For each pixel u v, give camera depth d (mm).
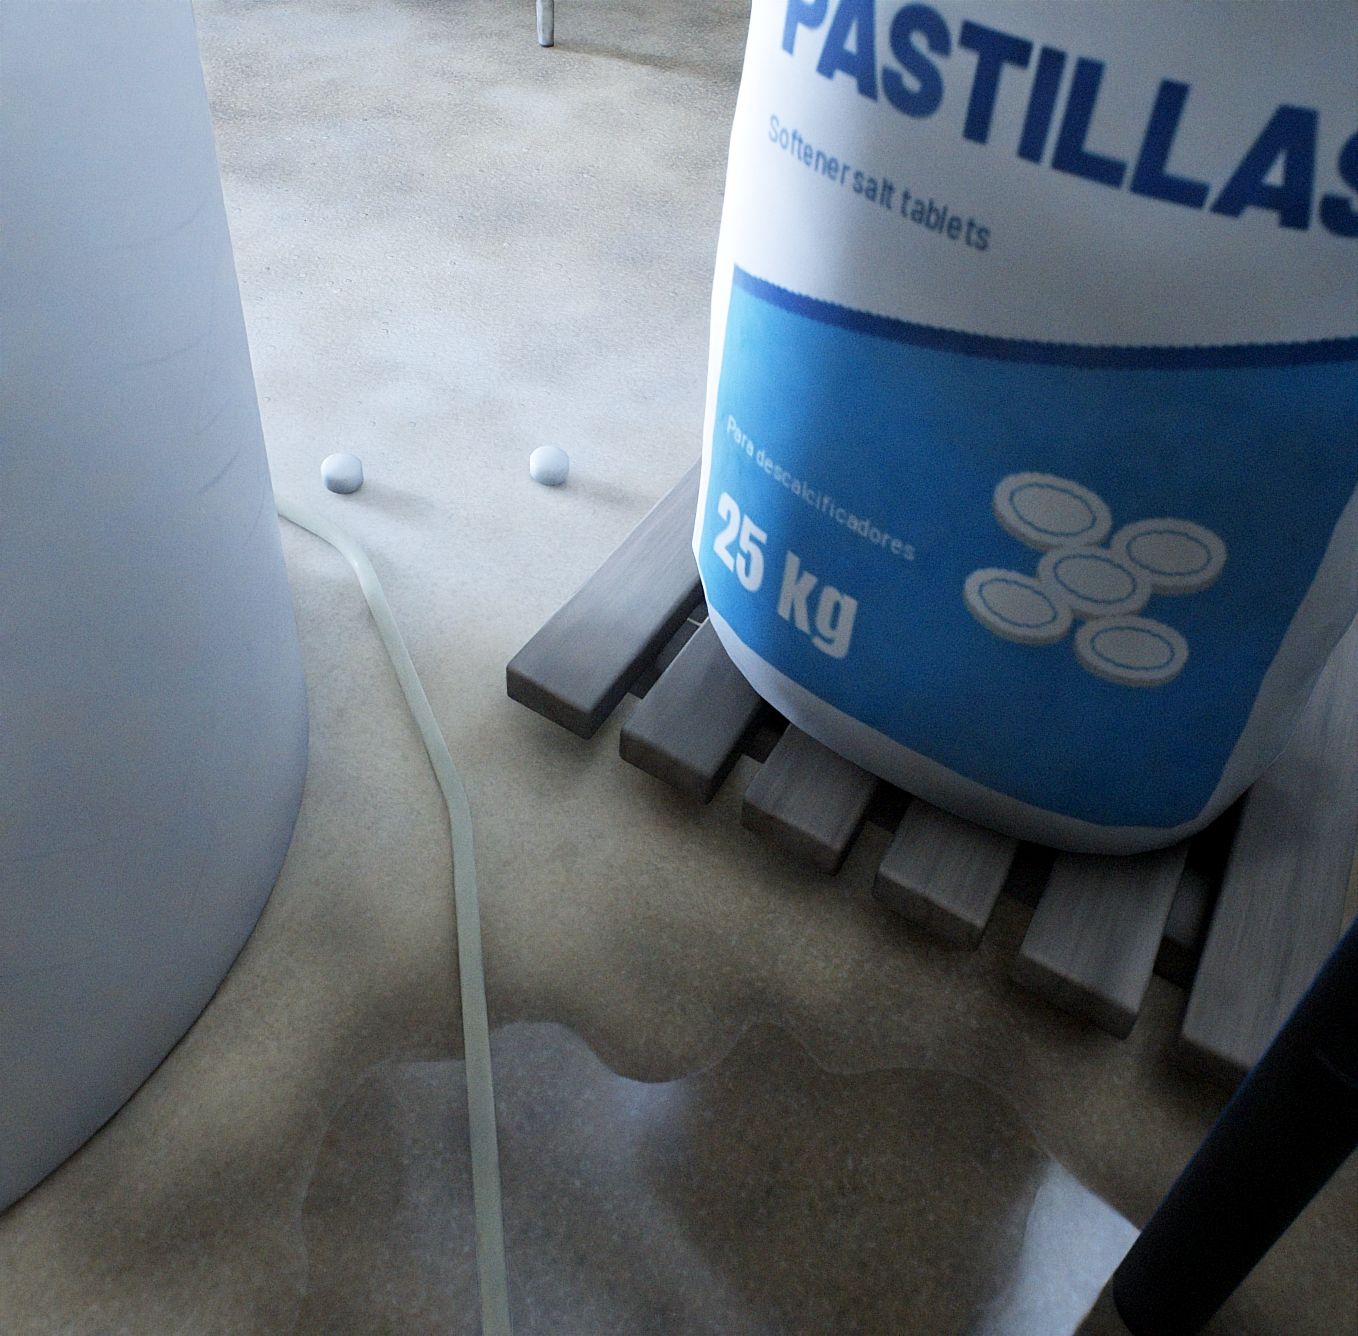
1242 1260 385
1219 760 476
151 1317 417
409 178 1020
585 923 537
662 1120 478
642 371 845
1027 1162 478
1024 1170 475
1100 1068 508
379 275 908
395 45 1219
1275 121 329
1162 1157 483
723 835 576
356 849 555
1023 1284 446
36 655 344
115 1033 438
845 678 513
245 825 486
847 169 405
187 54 382
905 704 502
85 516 347
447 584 681
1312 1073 326
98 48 315
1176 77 332
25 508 324
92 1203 441
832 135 404
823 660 517
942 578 457
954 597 459
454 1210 449
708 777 541
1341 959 315
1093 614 436
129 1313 418
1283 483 396
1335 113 325
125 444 357
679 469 771
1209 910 523
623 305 904
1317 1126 335
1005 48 351
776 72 417
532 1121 474
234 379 437
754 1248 448
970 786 509
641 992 516
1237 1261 386
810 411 462
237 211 959
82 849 388
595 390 824
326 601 665
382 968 515
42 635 344
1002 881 513
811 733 559
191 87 385
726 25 1329
